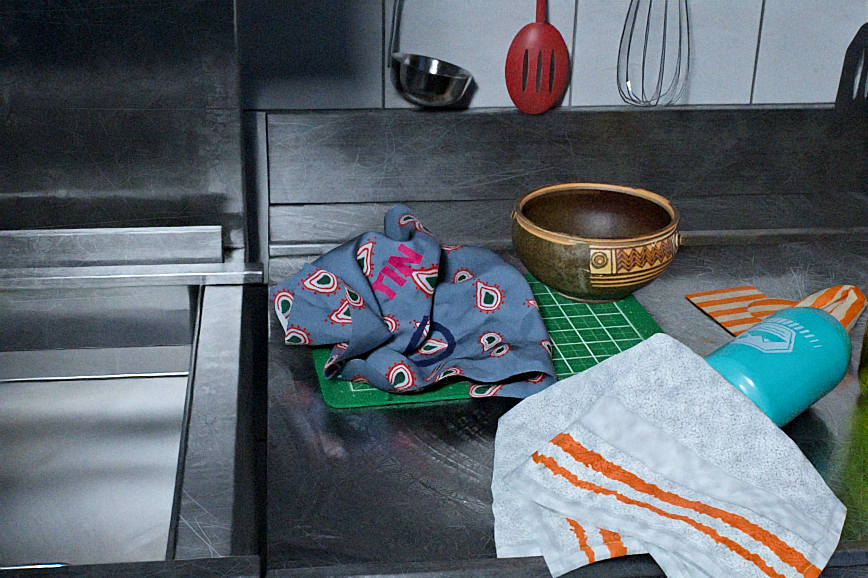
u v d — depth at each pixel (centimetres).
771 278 122.7
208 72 122.4
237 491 93.0
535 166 139.4
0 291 127.0
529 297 106.0
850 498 88.6
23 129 122.6
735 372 90.8
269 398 99.4
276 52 132.5
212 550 84.0
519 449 89.6
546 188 120.9
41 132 122.9
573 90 137.9
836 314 107.6
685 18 136.0
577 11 134.4
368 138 135.9
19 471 111.6
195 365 107.4
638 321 112.6
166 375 127.8
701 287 120.4
